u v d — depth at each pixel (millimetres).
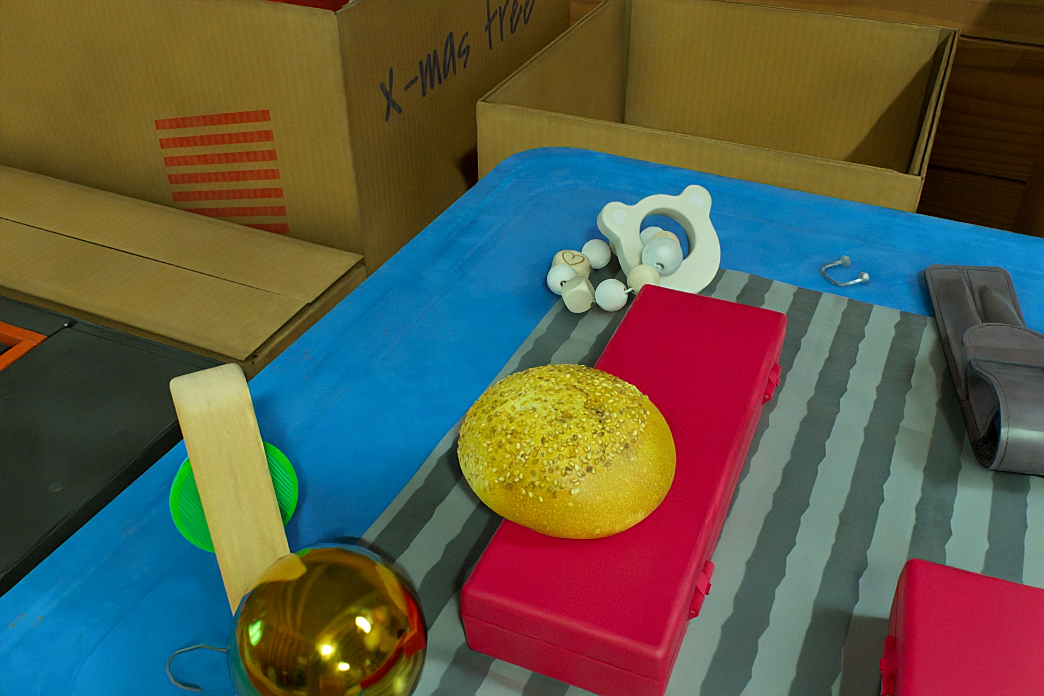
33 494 531
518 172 619
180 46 752
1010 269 528
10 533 507
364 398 437
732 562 357
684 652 325
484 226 566
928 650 287
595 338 473
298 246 774
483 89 917
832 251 542
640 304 439
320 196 776
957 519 375
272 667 266
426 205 868
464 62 868
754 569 355
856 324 482
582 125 706
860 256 538
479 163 762
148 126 815
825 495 386
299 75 719
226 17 718
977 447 403
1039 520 374
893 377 447
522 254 540
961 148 1035
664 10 962
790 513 378
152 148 827
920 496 384
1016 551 362
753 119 983
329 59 699
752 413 379
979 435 405
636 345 413
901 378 447
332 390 444
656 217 575
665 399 384
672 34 972
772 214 578
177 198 848
